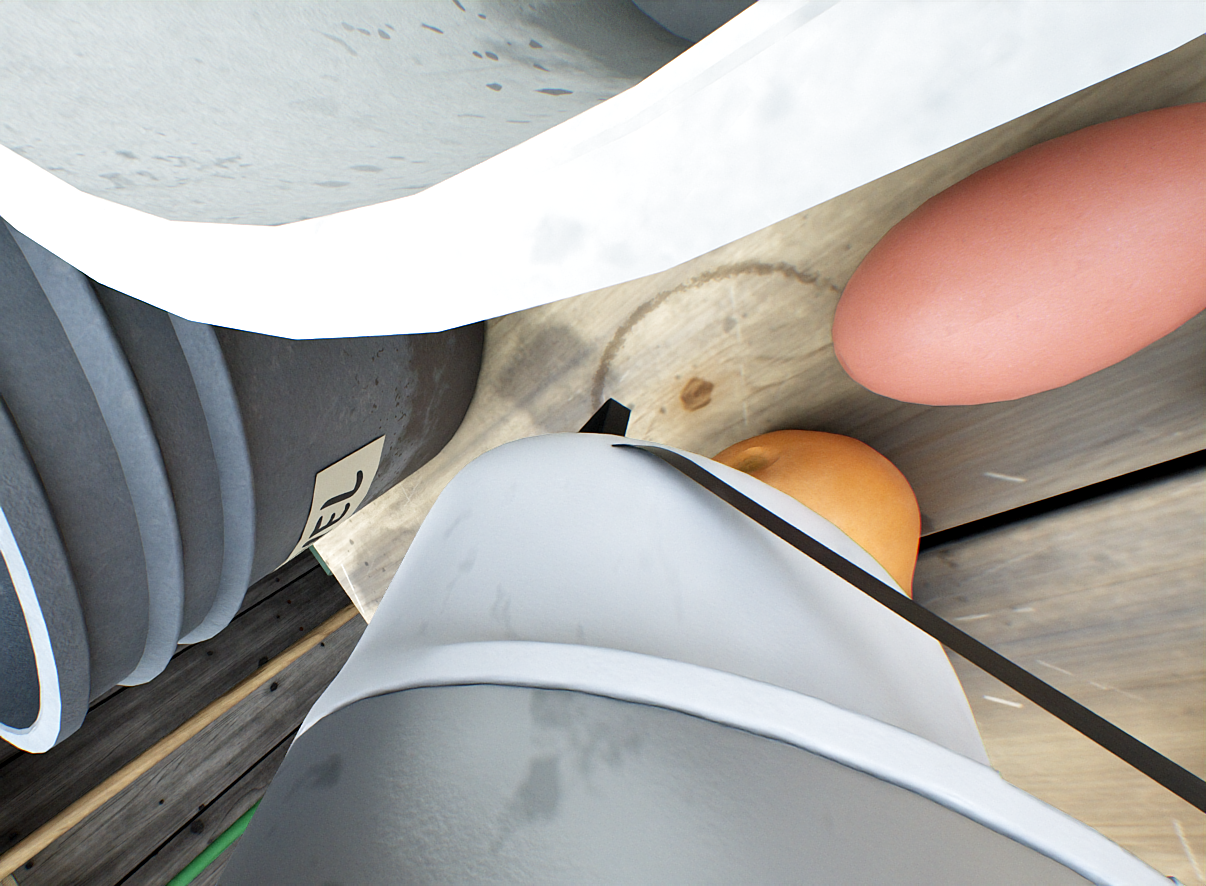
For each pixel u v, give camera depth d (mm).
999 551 240
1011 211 170
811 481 215
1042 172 170
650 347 281
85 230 83
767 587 70
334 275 60
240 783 1341
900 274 185
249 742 1382
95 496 176
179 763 1301
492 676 51
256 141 106
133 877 1194
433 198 50
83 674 193
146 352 184
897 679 69
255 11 140
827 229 233
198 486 203
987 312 173
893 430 243
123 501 183
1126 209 160
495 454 94
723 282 256
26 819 1154
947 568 251
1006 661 59
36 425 163
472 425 356
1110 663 236
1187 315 169
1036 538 233
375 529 446
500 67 168
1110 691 239
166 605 210
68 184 82
